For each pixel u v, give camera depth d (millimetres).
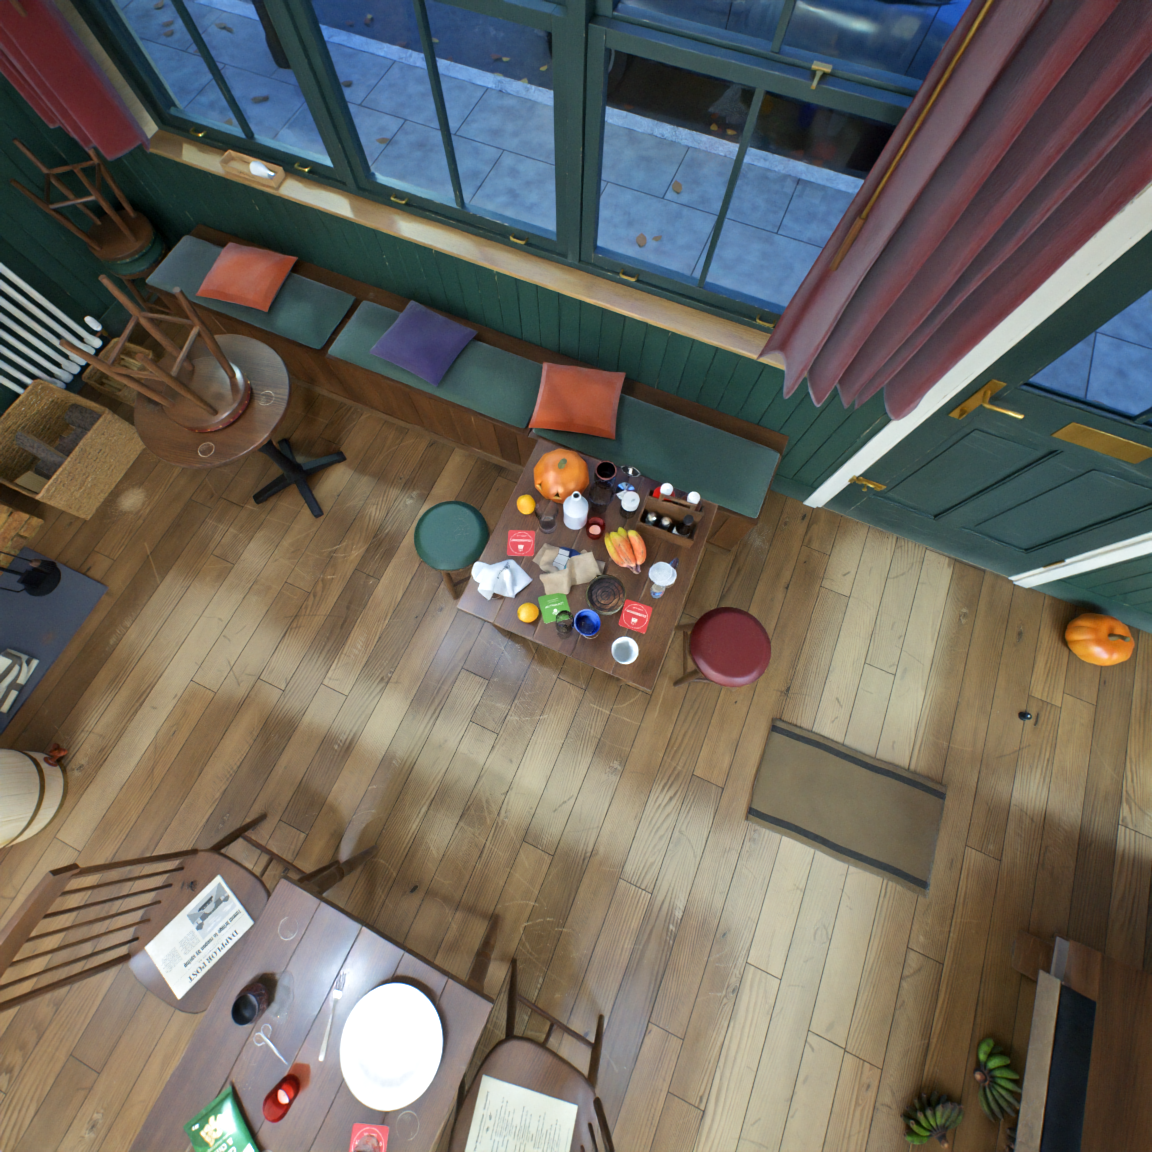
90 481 2608
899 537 2589
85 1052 1993
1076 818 2194
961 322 1363
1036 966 1918
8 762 2073
